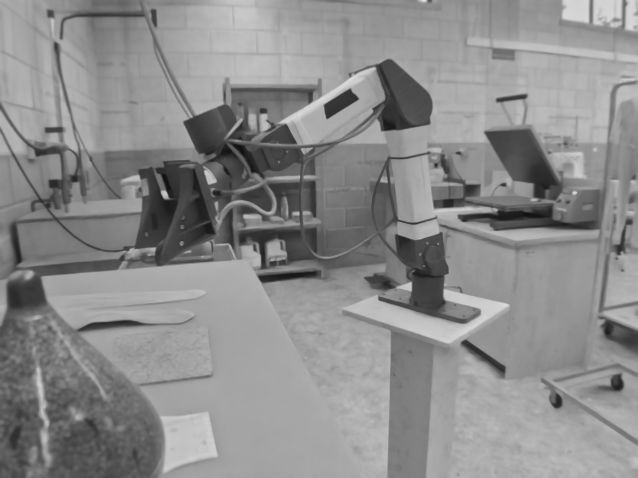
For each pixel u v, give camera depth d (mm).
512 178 2646
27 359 265
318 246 4338
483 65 4441
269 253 3975
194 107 3779
